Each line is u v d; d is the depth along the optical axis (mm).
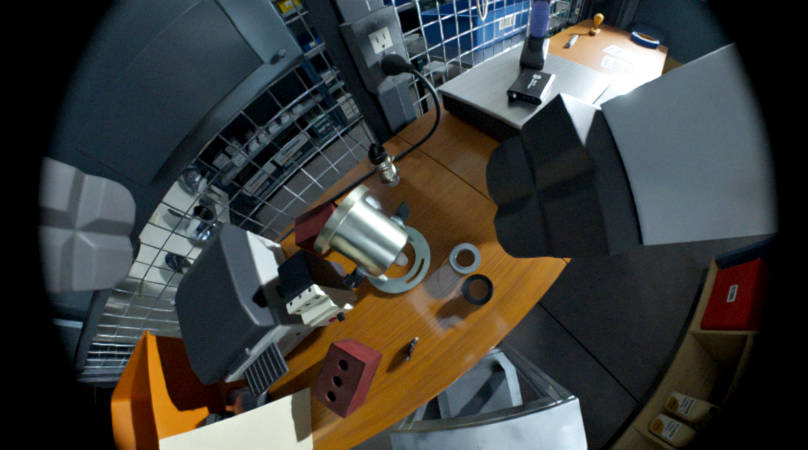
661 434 292
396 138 376
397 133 416
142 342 179
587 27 461
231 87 163
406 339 221
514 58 326
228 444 91
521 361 533
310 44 1160
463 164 309
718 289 432
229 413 183
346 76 274
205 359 144
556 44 428
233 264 187
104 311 252
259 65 168
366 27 196
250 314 159
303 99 1597
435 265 252
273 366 174
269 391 221
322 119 1685
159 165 148
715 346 331
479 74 320
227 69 148
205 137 188
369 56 229
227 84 158
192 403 174
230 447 91
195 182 977
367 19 189
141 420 167
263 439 123
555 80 269
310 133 1954
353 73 277
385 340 226
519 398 631
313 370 226
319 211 279
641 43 351
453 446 250
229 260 185
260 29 154
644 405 453
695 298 559
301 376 225
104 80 69
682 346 455
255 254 241
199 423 151
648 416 390
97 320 142
